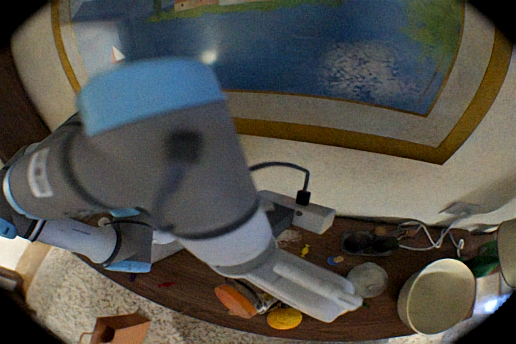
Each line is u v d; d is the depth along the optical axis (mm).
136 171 55
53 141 58
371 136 241
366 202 425
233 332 652
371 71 164
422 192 335
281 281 95
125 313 659
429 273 292
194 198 65
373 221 505
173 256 408
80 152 52
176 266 385
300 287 88
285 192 479
